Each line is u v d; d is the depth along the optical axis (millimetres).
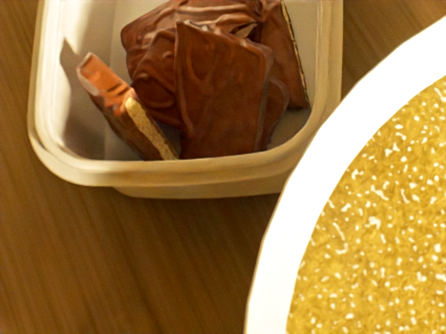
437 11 448
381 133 342
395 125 342
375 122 341
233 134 408
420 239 326
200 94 406
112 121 419
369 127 339
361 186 336
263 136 420
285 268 316
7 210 439
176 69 406
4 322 414
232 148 411
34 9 489
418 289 315
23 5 491
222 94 403
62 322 410
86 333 406
